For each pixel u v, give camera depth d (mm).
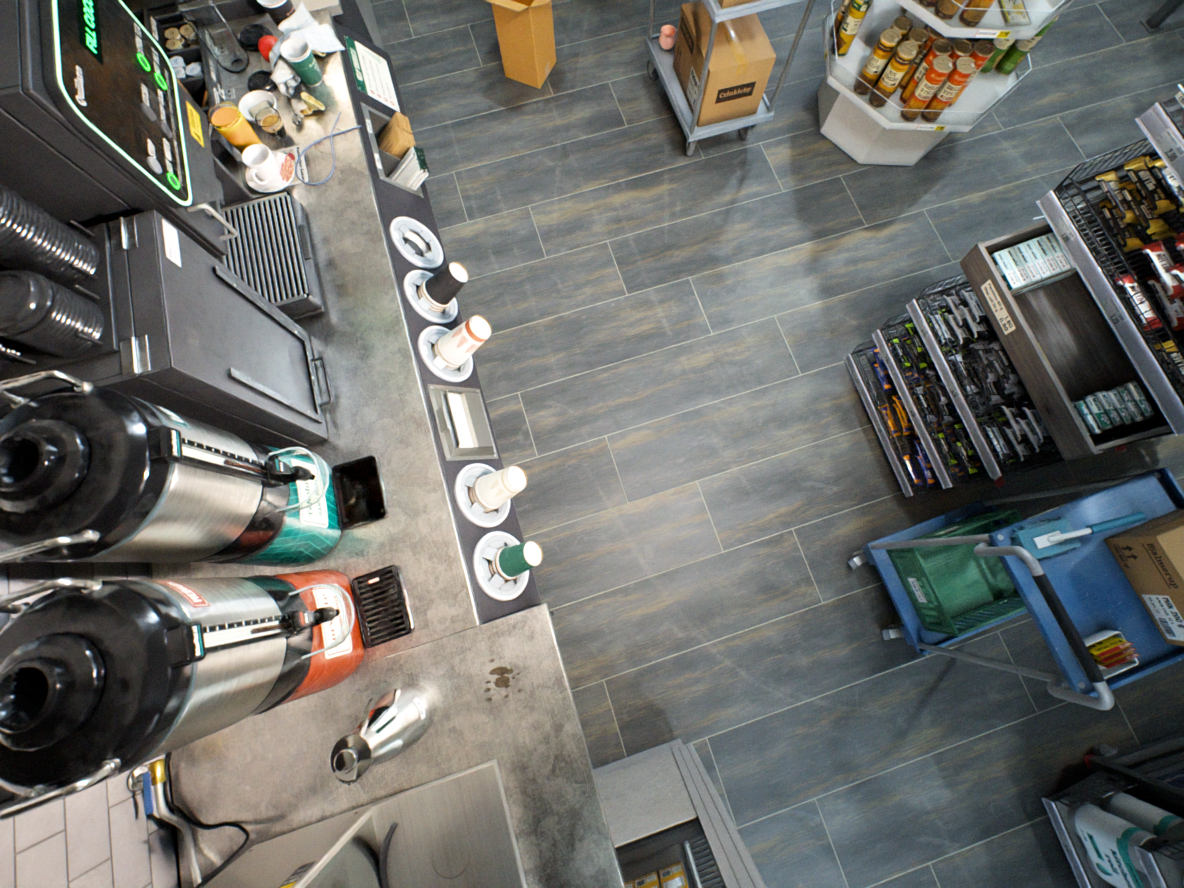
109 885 875
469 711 1070
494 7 2363
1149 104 2656
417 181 1547
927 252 2432
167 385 811
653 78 2659
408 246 1443
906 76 2193
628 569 2060
